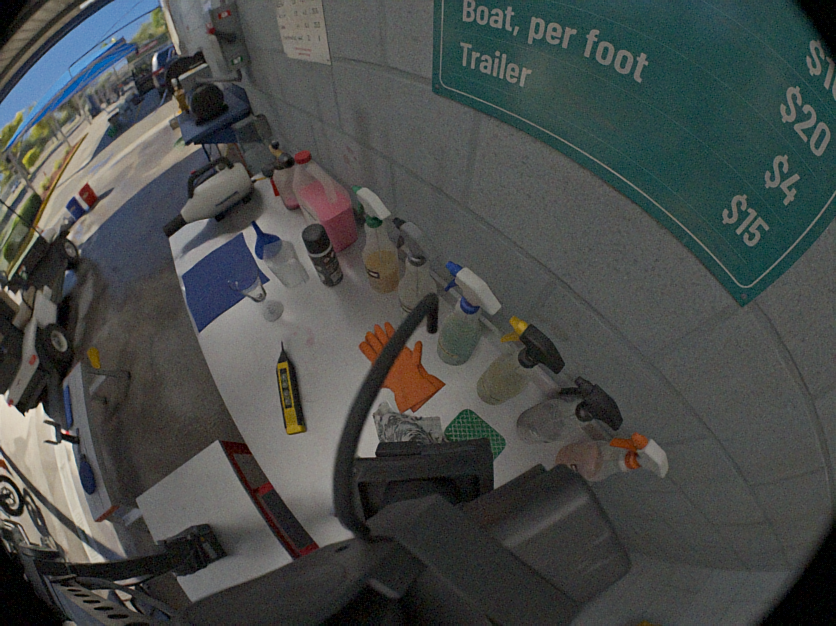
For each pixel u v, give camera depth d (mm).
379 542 69
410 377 650
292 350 697
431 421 607
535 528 68
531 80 250
